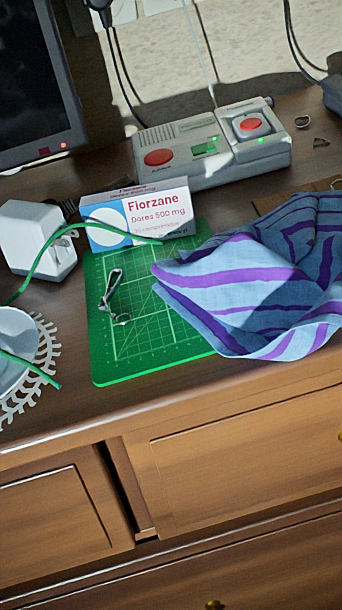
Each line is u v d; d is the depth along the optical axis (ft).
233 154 1.965
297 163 2.019
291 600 2.061
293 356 1.304
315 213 1.679
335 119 2.201
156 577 1.813
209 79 2.435
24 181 2.394
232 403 1.429
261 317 1.419
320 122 2.210
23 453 1.362
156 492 1.581
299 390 1.445
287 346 1.279
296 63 2.332
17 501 1.484
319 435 1.546
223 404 1.426
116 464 1.571
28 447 1.354
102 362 1.471
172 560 1.791
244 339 1.415
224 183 2.002
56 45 1.858
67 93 1.948
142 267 1.740
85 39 2.262
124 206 1.748
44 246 1.683
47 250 1.706
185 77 2.413
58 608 1.816
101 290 1.699
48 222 1.690
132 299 1.636
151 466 1.513
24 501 1.489
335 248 1.484
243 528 1.763
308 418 1.498
